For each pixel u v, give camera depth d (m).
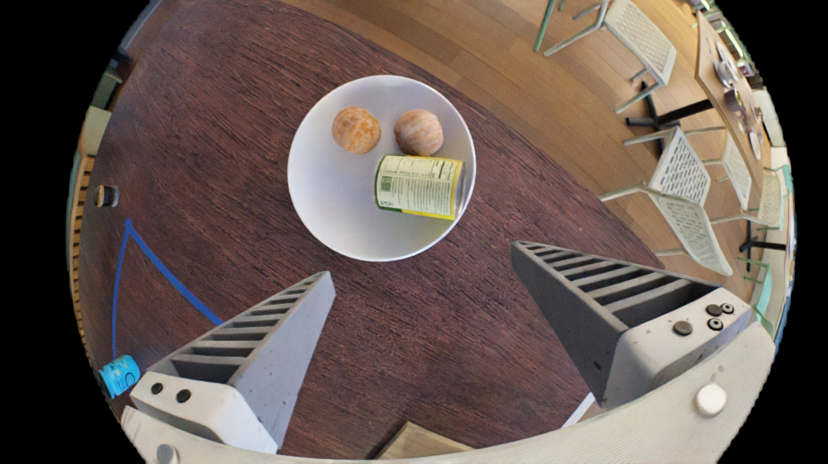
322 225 0.390
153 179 0.386
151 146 0.381
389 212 0.419
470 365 0.448
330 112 0.388
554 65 1.340
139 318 0.392
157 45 0.359
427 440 0.432
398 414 0.443
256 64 0.395
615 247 0.460
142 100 0.369
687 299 0.055
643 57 0.916
